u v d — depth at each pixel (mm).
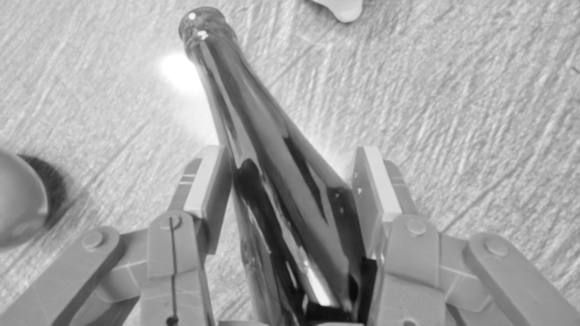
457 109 162
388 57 168
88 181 189
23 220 157
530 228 155
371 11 170
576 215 153
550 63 157
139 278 86
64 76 194
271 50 176
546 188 155
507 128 158
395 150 165
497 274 73
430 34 165
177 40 184
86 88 191
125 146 186
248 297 173
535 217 155
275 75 176
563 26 157
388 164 115
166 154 183
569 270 152
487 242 79
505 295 70
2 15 201
